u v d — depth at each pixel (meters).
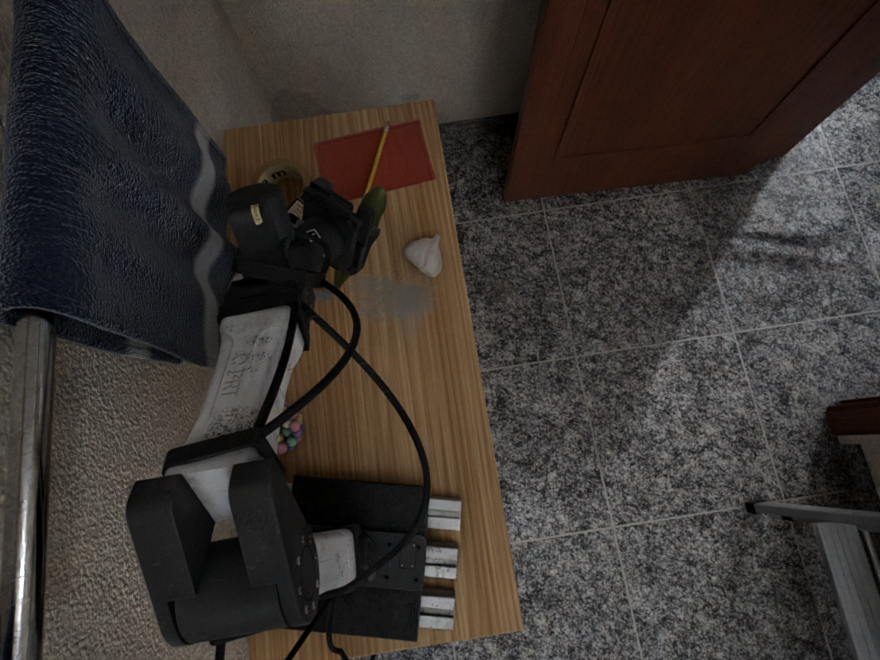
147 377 0.609
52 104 0.378
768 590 1.321
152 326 0.448
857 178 1.603
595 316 1.512
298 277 0.505
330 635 0.628
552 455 1.417
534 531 1.369
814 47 1.073
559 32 0.953
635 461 1.408
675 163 1.489
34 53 0.381
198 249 0.563
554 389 1.462
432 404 0.807
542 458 1.415
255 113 1.223
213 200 0.630
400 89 1.426
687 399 1.446
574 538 1.363
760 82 1.167
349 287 0.859
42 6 0.393
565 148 1.343
